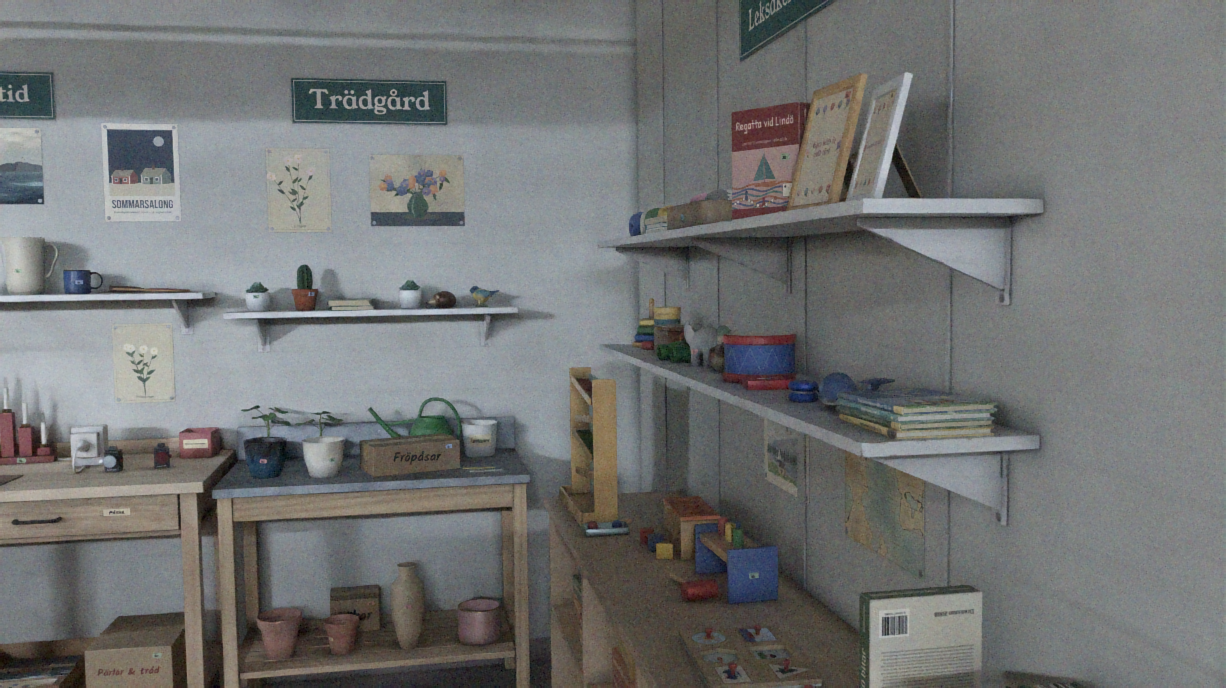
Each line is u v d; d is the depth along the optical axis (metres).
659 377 3.767
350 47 3.814
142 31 3.676
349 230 3.855
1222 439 1.153
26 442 3.580
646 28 3.830
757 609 2.260
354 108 3.825
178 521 3.237
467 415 3.982
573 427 3.358
